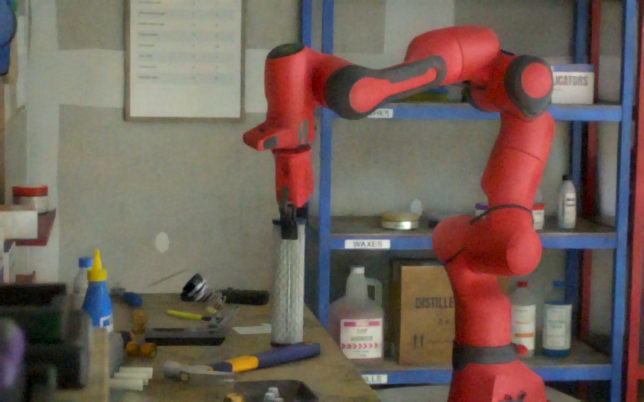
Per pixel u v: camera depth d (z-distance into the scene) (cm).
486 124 450.1
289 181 257.4
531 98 267.9
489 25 446.7
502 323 272.9
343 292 449.0
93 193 433.3
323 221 398.3
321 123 395.5
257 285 444.4
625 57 406.7
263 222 442.5
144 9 428.1
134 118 431.3
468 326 273.0
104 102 430.8
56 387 88.9
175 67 431.5
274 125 255.4
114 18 428.5
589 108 407.2
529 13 448.3
